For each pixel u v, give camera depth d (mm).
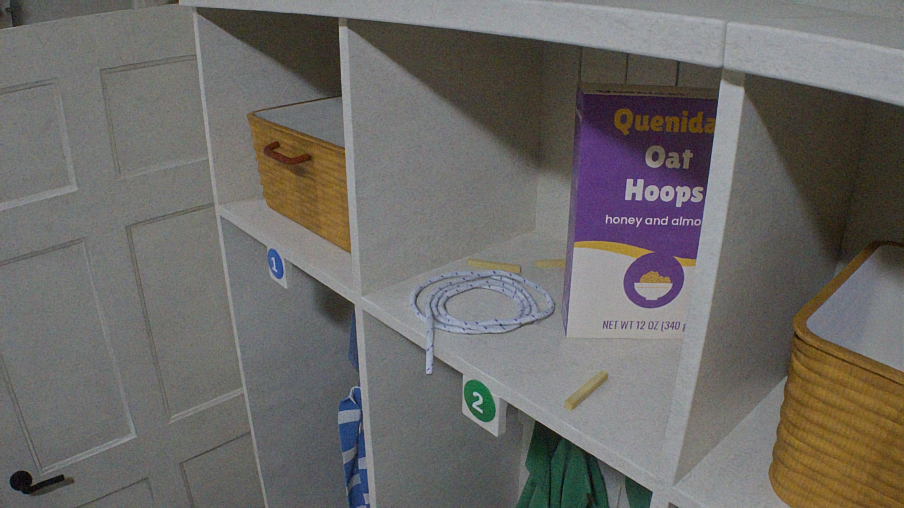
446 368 1069
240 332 1346
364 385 969
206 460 2005
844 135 620
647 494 983
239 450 2076
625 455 614
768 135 482
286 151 1079
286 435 1508
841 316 579
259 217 1173
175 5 1537
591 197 733
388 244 909
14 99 1361
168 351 1813
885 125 651
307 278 1418
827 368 470
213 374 1932
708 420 579
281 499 1556
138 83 1543
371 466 1028
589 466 1111
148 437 1839
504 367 752
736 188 468
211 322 1878
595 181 726
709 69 800
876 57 341
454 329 815
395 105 846
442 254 984
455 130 926
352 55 781
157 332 1777
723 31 412
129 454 1811
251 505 2175
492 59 932
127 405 1768
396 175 882
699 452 591
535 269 978
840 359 461
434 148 911
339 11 732
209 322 1873
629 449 621
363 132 826
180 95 1622
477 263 982
